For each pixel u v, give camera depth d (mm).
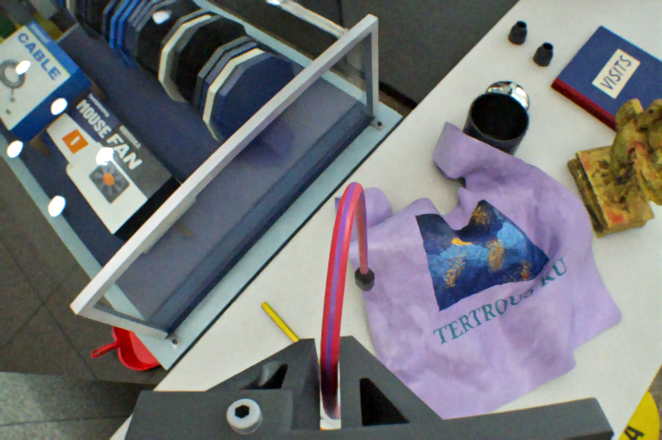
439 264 497
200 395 77
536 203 556
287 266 574
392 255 511
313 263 572
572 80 629
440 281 497
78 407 635
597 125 614
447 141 554
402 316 512
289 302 556
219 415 73
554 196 539
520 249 511
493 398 487
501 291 529
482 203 535
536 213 552
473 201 541
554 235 519
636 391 472
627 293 518
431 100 651
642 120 436
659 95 608
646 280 521
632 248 539
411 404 100
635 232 547
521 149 608
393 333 513
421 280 506
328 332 112
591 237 522
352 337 122
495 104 551
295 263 574
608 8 705
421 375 505
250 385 95
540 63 657
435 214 524
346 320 541
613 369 486
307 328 542
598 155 554
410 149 622
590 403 67
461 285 509
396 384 106
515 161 532
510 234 509
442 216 568
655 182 436
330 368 115
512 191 574
